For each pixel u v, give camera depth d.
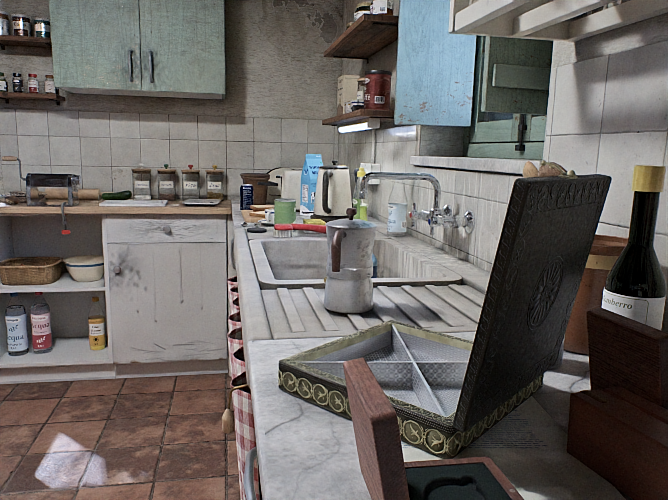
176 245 2.682
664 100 0.811
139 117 2.927
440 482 0.444
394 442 0.348
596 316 0.590
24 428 2.292
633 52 0.872
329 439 0.544
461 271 1.343
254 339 0.832
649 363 0.529
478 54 1.767
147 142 2.956
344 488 0.466
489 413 0.531
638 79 0.862
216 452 2.148
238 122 3.025
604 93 0.939
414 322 0.964
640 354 0.538
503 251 0.449
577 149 1.012
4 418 2.372
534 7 0.991
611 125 0.923
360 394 0.377
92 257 2.910
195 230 2.686
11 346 2.735
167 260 2.687
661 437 0.435
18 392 2.623
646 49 0.845
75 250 2.970
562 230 0.525
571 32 1.001
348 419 0.586
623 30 0.906
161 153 2.980
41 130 2.850
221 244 2.721
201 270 2.726
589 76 0.977
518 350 0.538
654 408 0.486
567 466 0.506
